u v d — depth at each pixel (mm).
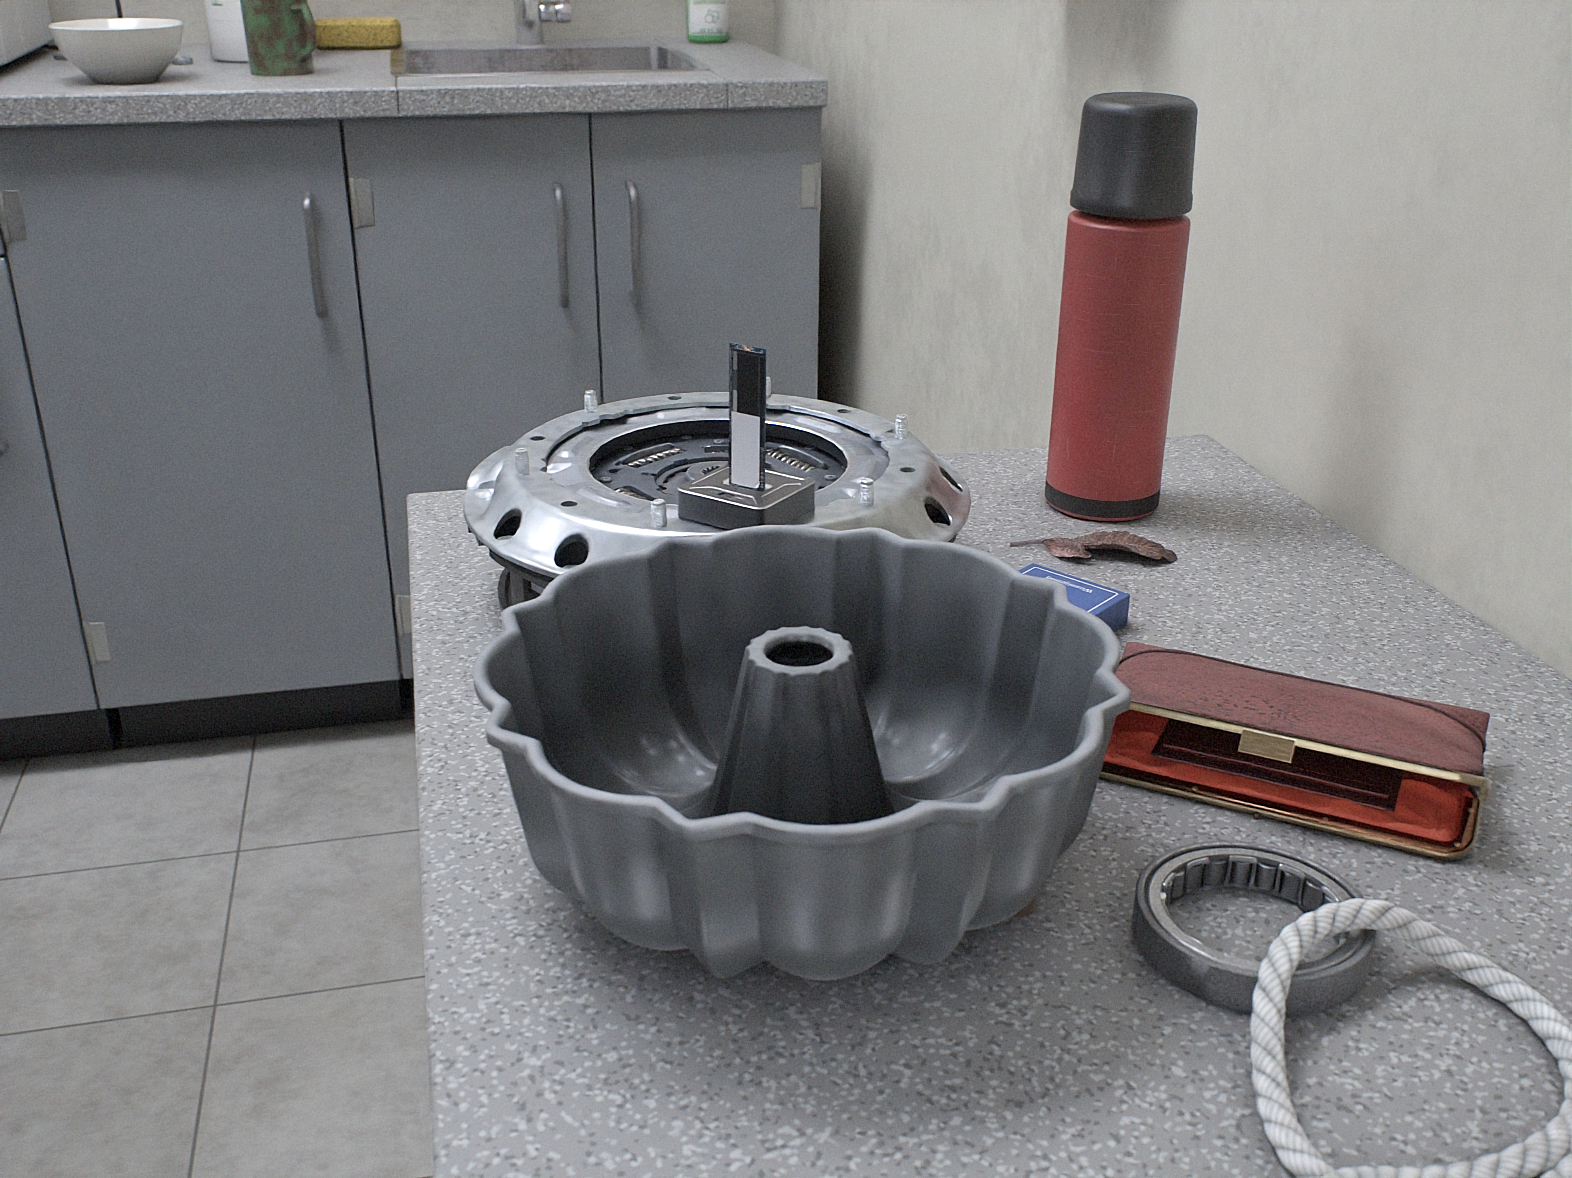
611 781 698
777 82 1930
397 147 1882
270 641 2105
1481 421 897
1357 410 1017
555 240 1972
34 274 1847
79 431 1934
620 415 955
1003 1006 578
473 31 2396
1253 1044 542
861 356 2167
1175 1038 562
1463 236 898
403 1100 1564
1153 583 929
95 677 2069
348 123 1858
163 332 1908
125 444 1953
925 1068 547
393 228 1920
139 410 1940
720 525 781
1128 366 971
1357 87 985
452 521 1013
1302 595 915
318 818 2033
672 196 1983
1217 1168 505
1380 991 587
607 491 839
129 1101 1560
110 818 2031
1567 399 828
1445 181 909
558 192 1910
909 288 1926
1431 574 956
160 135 1817
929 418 1895
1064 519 1022
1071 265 971
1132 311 957
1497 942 614
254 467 2003
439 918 625
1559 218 821
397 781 2118
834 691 615
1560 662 851
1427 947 589
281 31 1905
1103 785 720
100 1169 1478
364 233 1915
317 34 2216
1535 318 846
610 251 1993
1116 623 867
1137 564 955
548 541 798
